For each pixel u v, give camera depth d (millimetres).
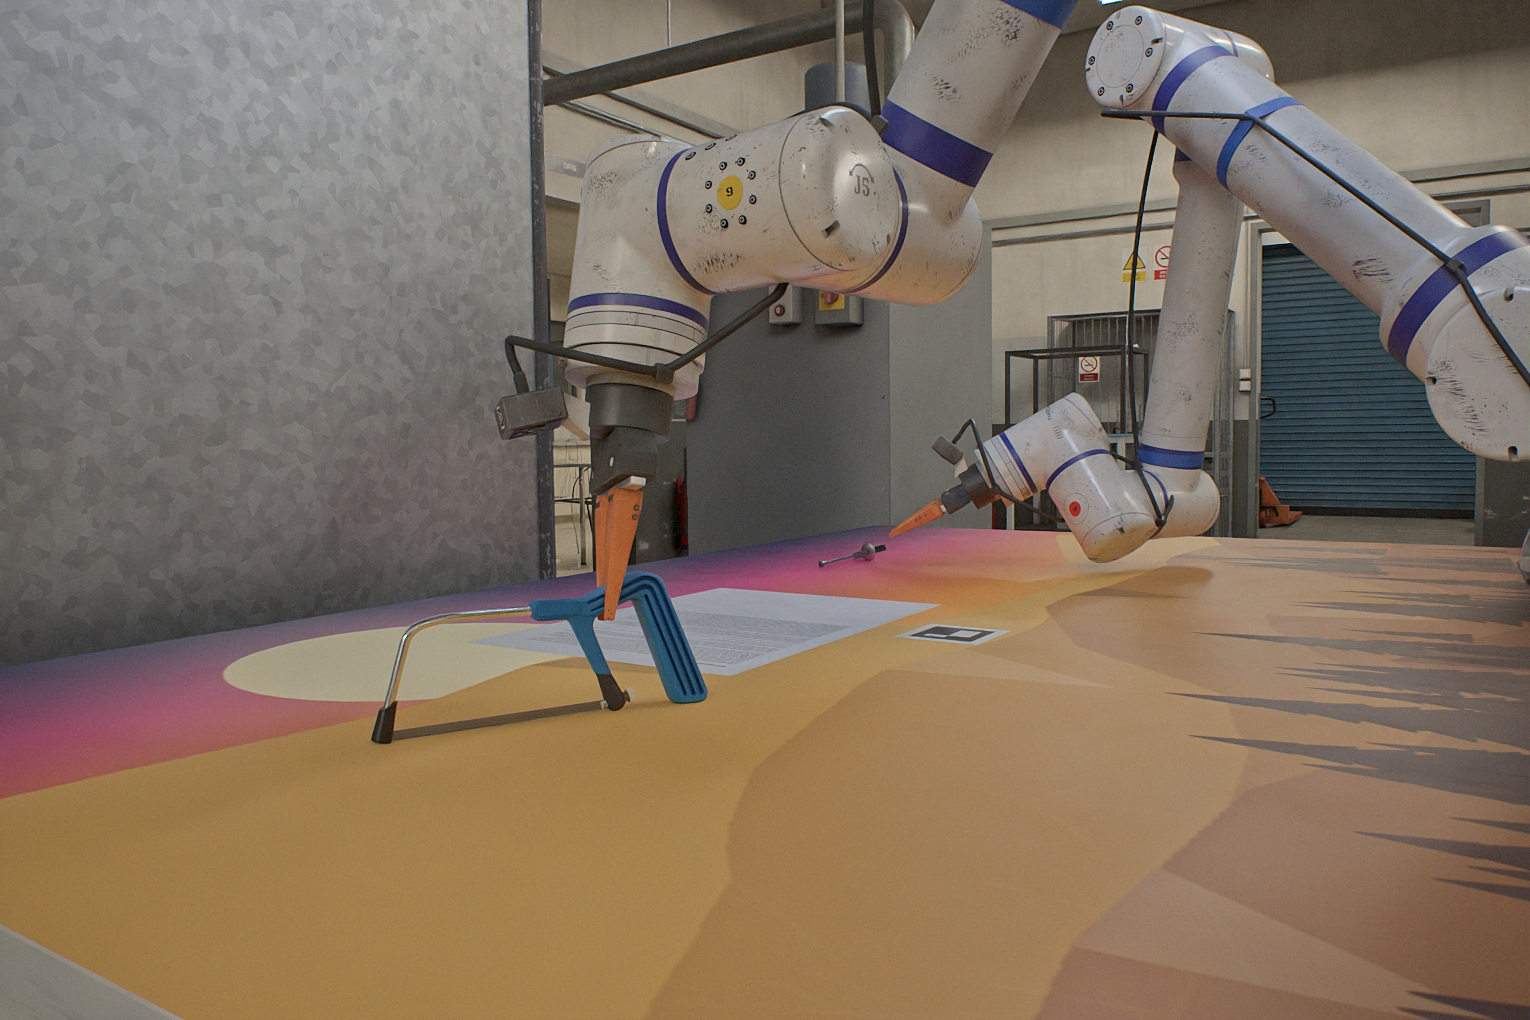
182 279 1187
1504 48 7138
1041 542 1905
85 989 388
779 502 2881
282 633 1081
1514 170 7145
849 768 618
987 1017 350
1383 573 1427
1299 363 11803
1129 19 1319
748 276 709
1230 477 8189
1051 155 8812
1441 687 788
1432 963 378
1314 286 11682
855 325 2727
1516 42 7101
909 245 753
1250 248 8051
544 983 376
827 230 659
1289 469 11907
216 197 1217
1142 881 455
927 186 756
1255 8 7938
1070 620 1100
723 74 6295
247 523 1258
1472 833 500
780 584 1402
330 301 1345
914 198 751
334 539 1358
